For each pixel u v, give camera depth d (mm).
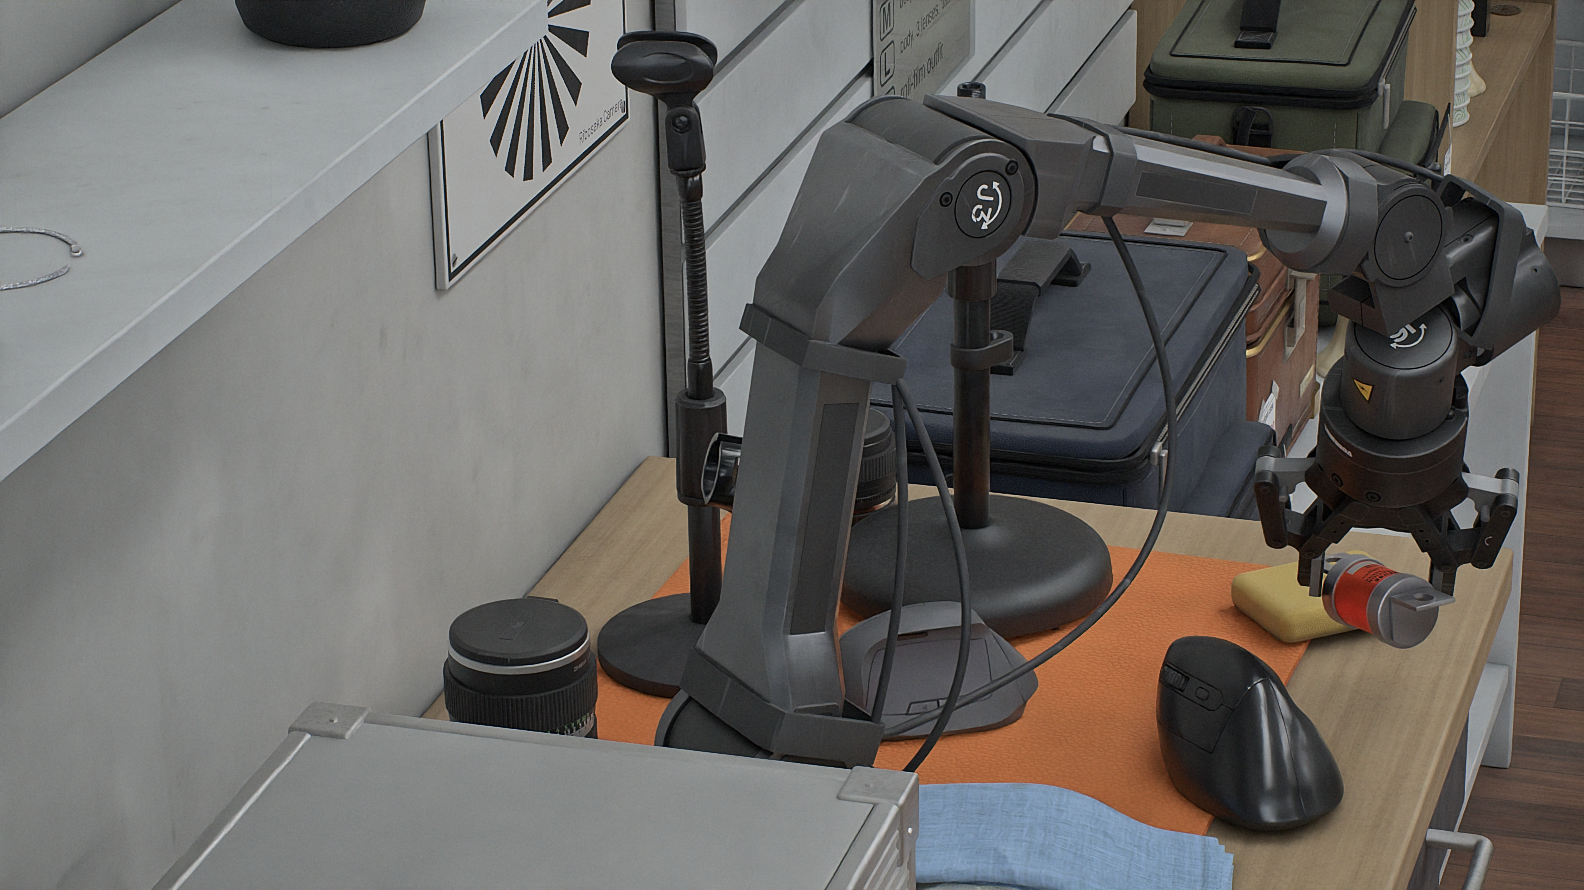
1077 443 2547
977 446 2303
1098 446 2545
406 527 2187
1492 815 3775
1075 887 1984
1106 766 2143
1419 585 2161
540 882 1689
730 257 2607
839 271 1797
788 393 1818
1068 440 2549
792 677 1844
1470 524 3775
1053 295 2767
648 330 2543
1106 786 2122
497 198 2250
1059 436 2553
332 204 1632
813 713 1848
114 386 1460
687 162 2150
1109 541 2417
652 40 2143
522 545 2364
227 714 1987
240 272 1554
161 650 1908
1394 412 2029
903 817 1747
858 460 1836
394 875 1697
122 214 1577
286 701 2056
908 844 1761
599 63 2387
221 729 1982
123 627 1866
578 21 2345
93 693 1843
